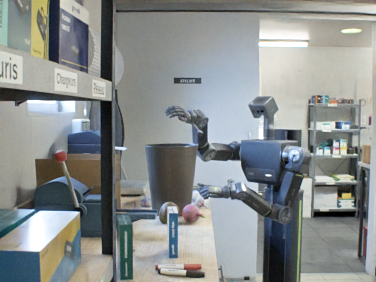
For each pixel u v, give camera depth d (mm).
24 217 1058
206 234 1770
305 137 6447
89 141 2261
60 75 715
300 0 3761
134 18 3758
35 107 2334
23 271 796
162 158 2017
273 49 6395
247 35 3742
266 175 2617
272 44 5837
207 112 3783
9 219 1024
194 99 3780
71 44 988
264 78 6420
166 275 1314
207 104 3779
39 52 824
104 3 1167
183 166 2052
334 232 5367
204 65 3764
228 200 3815
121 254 1266
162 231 1812
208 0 3802
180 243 1645
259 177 2657
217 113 3781
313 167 6104
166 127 3797
